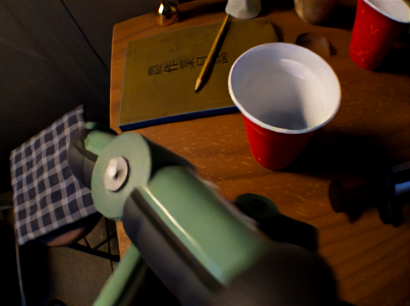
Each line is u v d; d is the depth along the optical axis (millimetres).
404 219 204
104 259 809
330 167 243
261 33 310
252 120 156
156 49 328
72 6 353
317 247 218
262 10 346
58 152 477
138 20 384
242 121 279
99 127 54
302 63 181
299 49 173
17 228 432
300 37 304
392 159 231
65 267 818
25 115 583
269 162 231
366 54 251
